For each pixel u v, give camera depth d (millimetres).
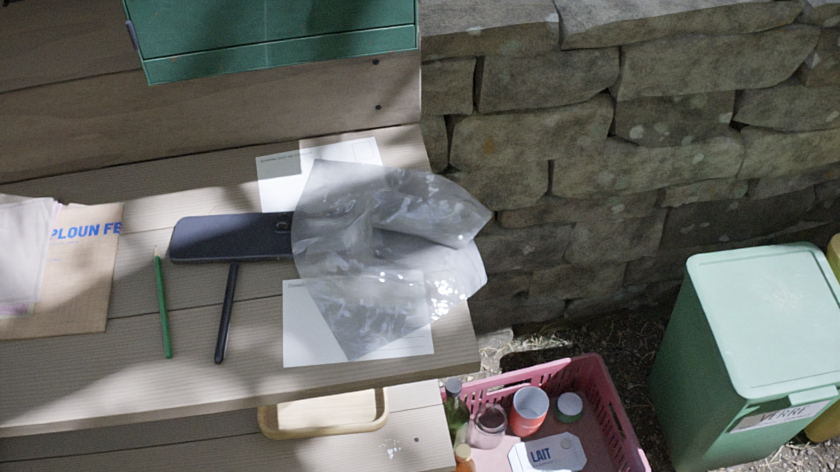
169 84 815
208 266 796
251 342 736
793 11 1109
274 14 646
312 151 903
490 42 1080
